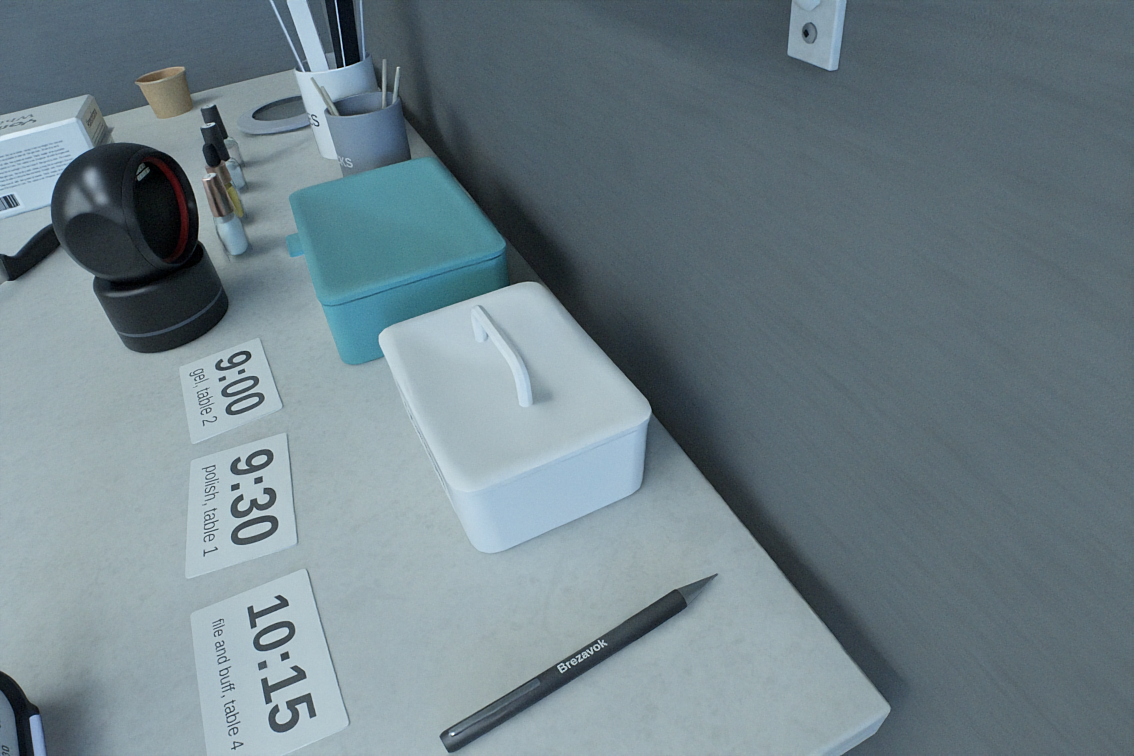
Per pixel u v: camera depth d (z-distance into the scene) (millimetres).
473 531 322
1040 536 194
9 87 1284
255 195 683
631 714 270
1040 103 151
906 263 212
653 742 260
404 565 332
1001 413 195
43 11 1237
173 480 384
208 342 488
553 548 335
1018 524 201
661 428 392
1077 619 188
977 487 213
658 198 352
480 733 261
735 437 362
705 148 296
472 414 332
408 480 375
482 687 283
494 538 325
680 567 322
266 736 268
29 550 349
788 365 295
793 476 320
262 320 504
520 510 319
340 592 322
